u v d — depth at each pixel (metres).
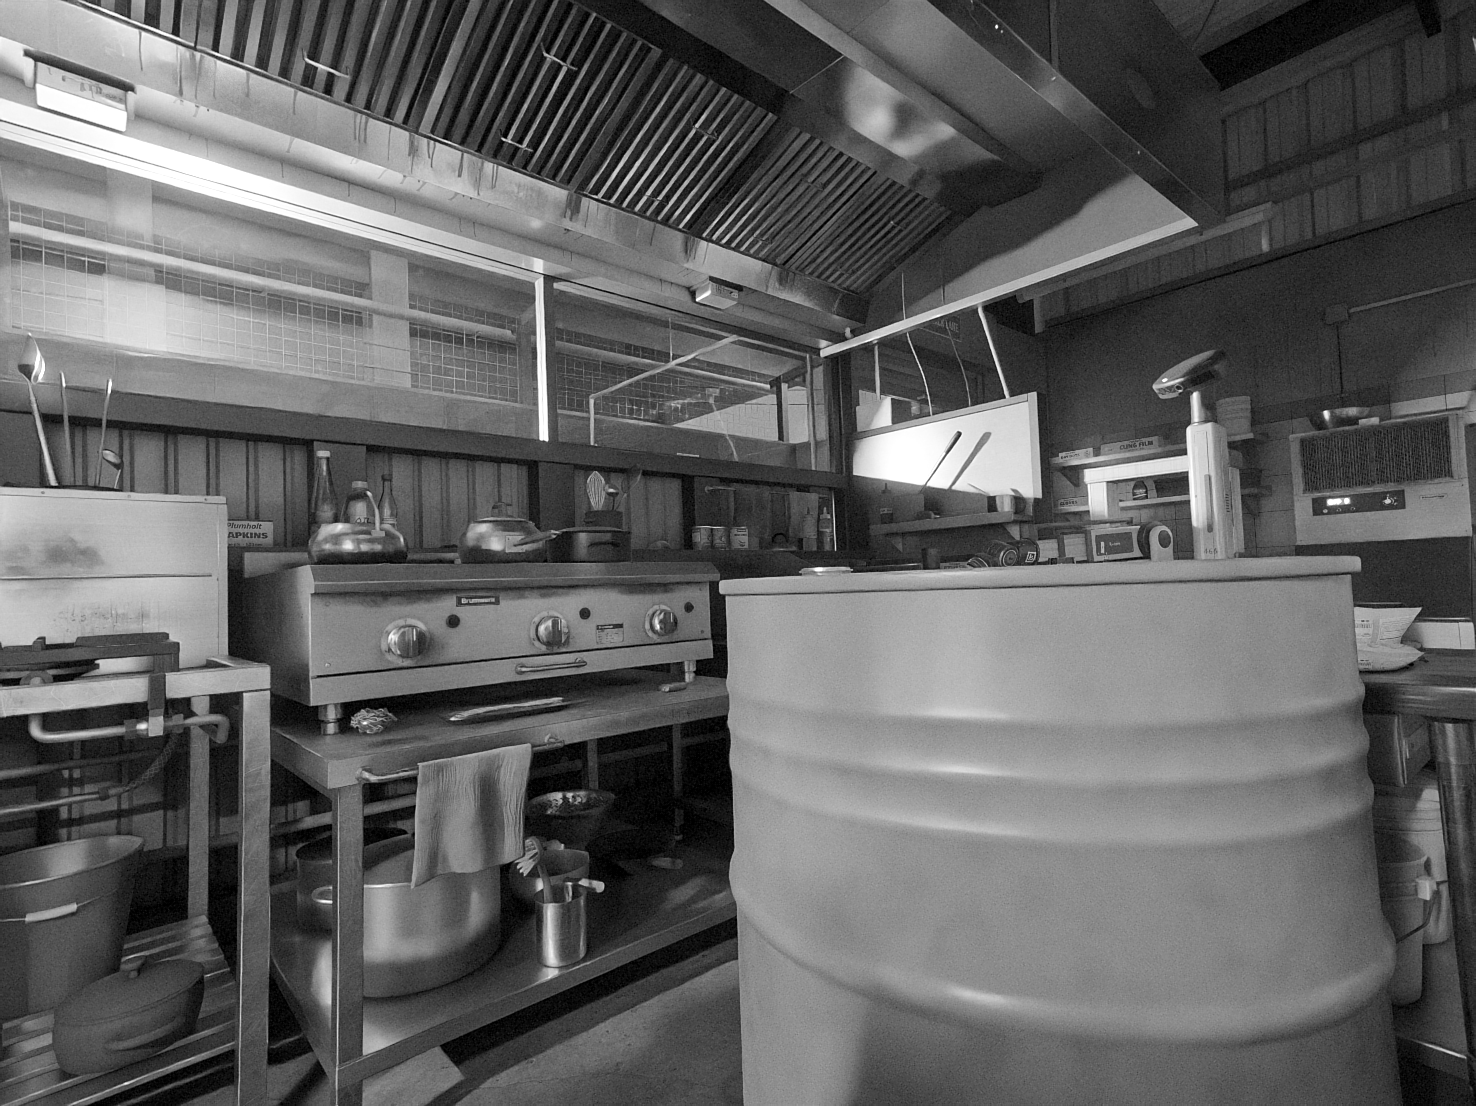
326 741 1.322
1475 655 1.483
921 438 3.464
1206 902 0.508
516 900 1.695
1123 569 0.511
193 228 4.972
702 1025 1.530
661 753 3.040
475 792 1.237
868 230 3.062
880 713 0.565
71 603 1.448
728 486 3.376
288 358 8.072
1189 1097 0.501
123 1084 1.169
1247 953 0.511
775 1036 0.656
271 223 5.227
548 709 1.528
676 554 2.800
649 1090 1.344
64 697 1.113
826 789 0.600
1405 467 3.468
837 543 3.810
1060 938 0.513
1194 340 4.582
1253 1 3.675
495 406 5.140
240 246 5.134
